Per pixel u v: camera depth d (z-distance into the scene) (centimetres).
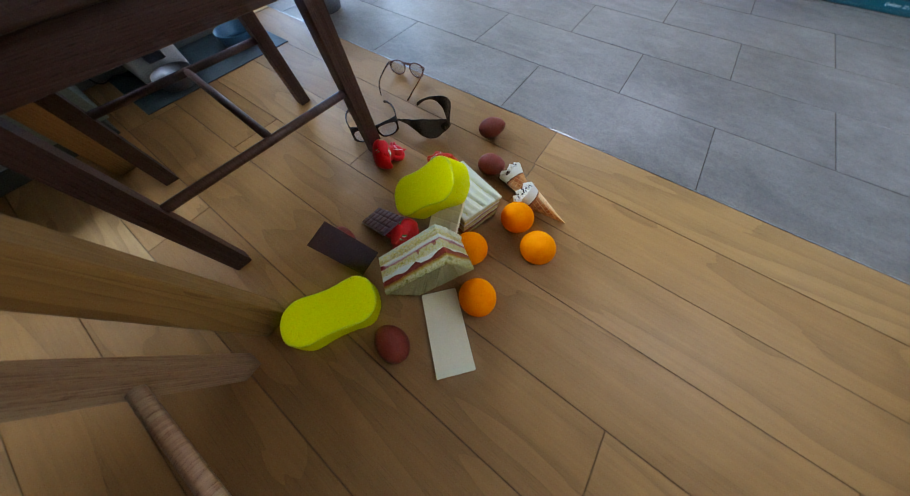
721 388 45.1
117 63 29.3
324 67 95.0
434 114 81.4
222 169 44.4
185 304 32.2
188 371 34.2
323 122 80.3
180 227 42.8
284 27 110.0
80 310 23.9
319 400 45.0
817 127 76.2
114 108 54.2
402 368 47.3
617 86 87.1
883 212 61.8
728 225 60.7
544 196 65.5
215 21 33.5
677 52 96.6
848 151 71.5
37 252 19.9
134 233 61.9
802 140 73.7
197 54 99.9
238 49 64.4
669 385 45.4
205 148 75.4
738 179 67.2
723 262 56.3
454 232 49.9
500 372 46.7
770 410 43.5
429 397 45.0
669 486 39.1
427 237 43.6
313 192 67.1
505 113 81.2
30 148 27.2
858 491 38.6
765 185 66.2
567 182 67.5
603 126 77.7
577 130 77.0
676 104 82.1
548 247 51.0
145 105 85.1
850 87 85.1
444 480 39.8
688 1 116.5
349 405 44.6
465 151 73.5
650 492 38.8
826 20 106.6
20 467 41.2
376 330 50.5
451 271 45.2
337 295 48.1
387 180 68.7
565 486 39.3
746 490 38.8
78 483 40.2
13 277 19.5
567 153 72.5
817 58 93.4
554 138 75.5
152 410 27.8
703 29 104.4
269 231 61.6
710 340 48.8
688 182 67.0
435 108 82.8
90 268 22.9
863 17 107.4
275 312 47.8
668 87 86.4
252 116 82.1
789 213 62.1
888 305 51.5
